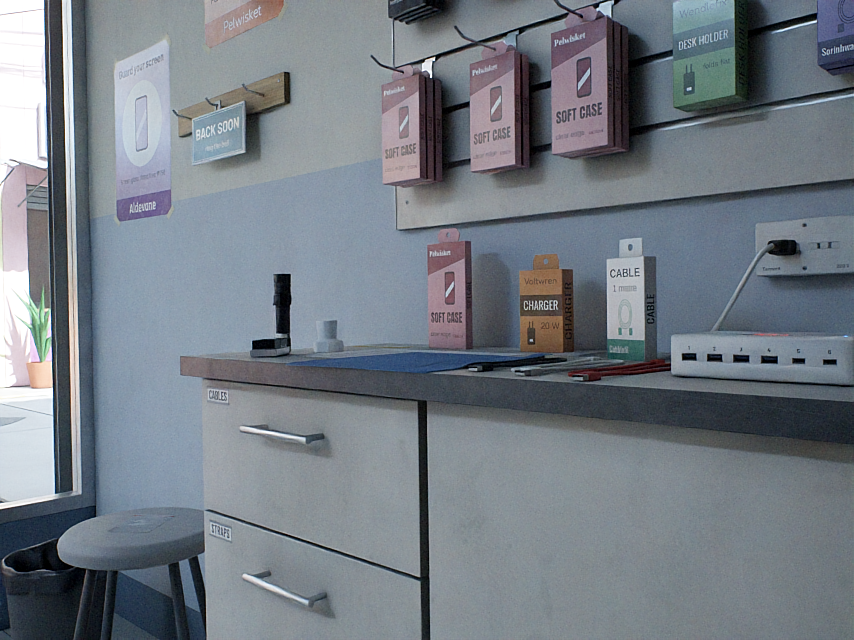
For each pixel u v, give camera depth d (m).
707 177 1.071
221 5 1.945
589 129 1.112
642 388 0.672
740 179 1.039
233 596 1.189
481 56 1.344
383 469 0.948
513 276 1.330
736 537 0.648
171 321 2.158
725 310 0.970
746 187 1.034
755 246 1.046
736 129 1.042
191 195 2.068
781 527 0.623
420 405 0.908
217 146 1.892
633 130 1.161
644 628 0.709
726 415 0.621
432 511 0.892
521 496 0.803
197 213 2.049
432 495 0.891
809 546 0.608
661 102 1.115
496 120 1.256
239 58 1.896
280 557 1.101
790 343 0.681
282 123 1.780
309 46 1.705
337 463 1.009
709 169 1.069
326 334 1.243
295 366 1.017
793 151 0.992
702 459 0.667
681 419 0.648
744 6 1.005
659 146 1.119
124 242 2.347
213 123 1.904
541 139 1.261
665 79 1.110
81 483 2.498
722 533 0.657
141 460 2.302
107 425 2.458
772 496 0.627
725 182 1.054
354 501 0.987
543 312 1.173
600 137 1.100
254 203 1.865
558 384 0.732
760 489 0.634
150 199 2.226
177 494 2.156
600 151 1.136
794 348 0.678
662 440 0.693
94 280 2.501
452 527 0.871
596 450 0.740
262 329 1.853
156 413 2.231
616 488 0.726
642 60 1.149
